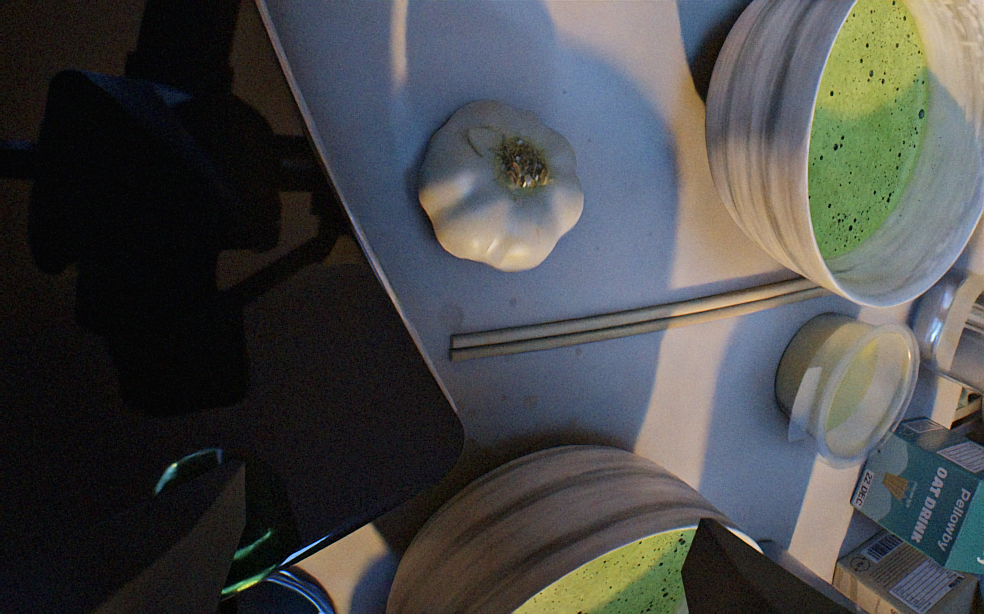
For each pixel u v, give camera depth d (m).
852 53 0.228
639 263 0.227
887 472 0.306
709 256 0.246
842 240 0.229
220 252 0.091
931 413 0.359
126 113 0.083
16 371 0.069
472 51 0.190
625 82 0.222
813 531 0.297
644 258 0.228
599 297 0.218
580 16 0.211
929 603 0.272
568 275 0.210
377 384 0.105
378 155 0.174
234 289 0.092
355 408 0.103
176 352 0.085
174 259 0.086
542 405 0.205
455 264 0.188
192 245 0.088
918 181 0.249
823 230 0.222
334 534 0.098
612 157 0.220
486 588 0.125
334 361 0.101
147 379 0.082
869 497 0.307
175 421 0.084
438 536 0.147
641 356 0.229
